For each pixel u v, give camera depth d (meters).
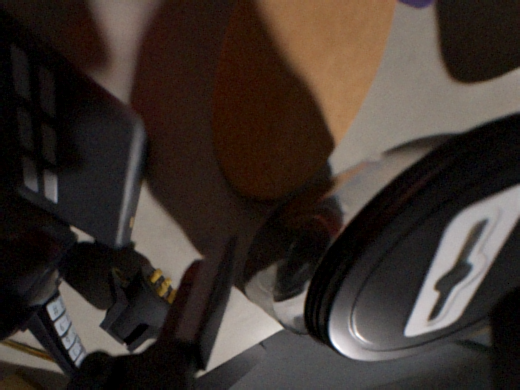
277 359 1.030
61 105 0.089
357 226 0.058
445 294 0.061
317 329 0.079
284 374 1.101
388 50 0.086
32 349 0.225
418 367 0.990
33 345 0.228
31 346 0.229
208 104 0.100
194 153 0.112
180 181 0.121
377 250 0.054
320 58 0.084
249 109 0.095
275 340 0.949
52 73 0.083
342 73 0.086
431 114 0.096
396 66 0.088
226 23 0.085
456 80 0.090
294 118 0.096
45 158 0.101
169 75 0.095
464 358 0.931
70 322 0.168
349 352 0.078
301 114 0.095
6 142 0.098
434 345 0.073
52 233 0.098
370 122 0.100
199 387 0.601
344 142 0.105
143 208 0.131
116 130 0.093
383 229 0.051
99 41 0.090
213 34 0.087
